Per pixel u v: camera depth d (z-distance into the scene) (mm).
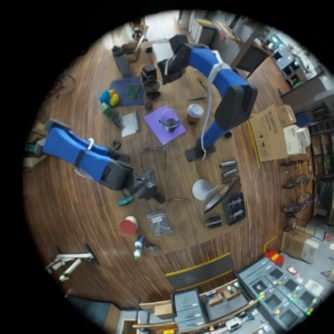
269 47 1742
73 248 991
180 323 842
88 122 1019
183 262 1534
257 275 1554
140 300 1344
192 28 994
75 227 1031
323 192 2211
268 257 1934
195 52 147
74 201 1032
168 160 578
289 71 1957
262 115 1378
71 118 891
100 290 1098
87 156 164
